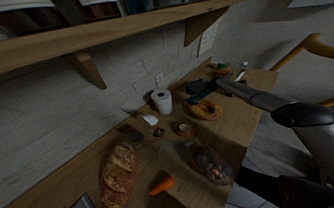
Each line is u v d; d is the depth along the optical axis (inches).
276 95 10.73
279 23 38.30
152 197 14.41
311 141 8.15
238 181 29.84
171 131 21.63
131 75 16.21
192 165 16.58
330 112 7.66
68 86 10.78
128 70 15.21
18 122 9.56
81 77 11.18
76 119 13.78
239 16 37.02
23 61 3.24
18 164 11.73
